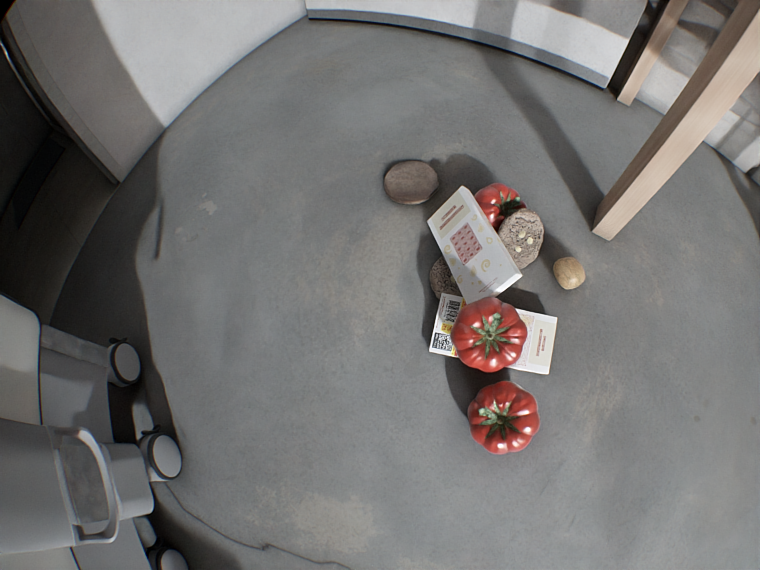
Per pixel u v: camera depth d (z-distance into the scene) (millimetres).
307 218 491
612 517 377
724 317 502
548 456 404
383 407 410
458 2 600
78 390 217
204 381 391
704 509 379
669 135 299
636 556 354
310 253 471
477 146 568
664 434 422
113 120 381
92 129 332
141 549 207
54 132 592
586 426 421
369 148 548
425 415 411
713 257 546
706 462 408
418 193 505
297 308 442
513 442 349
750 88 463
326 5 681
